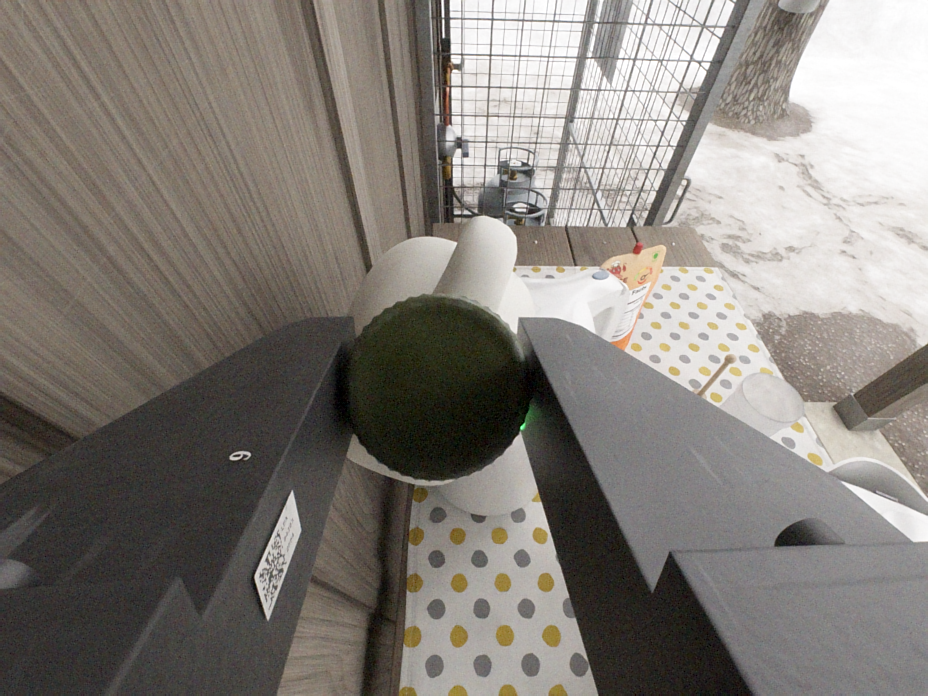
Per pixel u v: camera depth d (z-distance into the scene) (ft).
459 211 6.920
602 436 0.196
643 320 2.104
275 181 0.640
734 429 0.207
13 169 0.247
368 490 1.288
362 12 1.166
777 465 0.183
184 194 0.432
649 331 2.057
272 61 0.626
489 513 1.428
